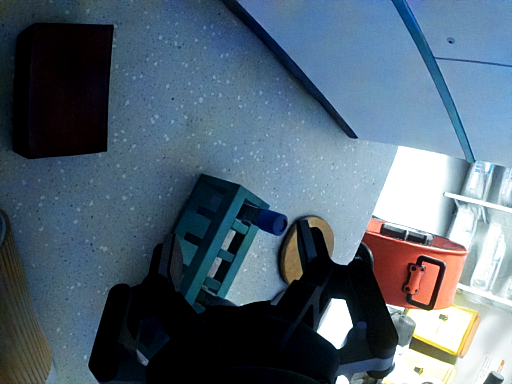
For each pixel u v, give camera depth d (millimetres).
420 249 1348
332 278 206
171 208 331
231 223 310
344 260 525
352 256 537
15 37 215
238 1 297
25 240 252
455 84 262
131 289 214
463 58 230
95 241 291
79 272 286
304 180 434
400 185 2510
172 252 231
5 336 171
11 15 208
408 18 224
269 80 370
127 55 274
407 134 377
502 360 2591
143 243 320
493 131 286
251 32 343
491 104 257
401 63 276
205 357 163
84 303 293
